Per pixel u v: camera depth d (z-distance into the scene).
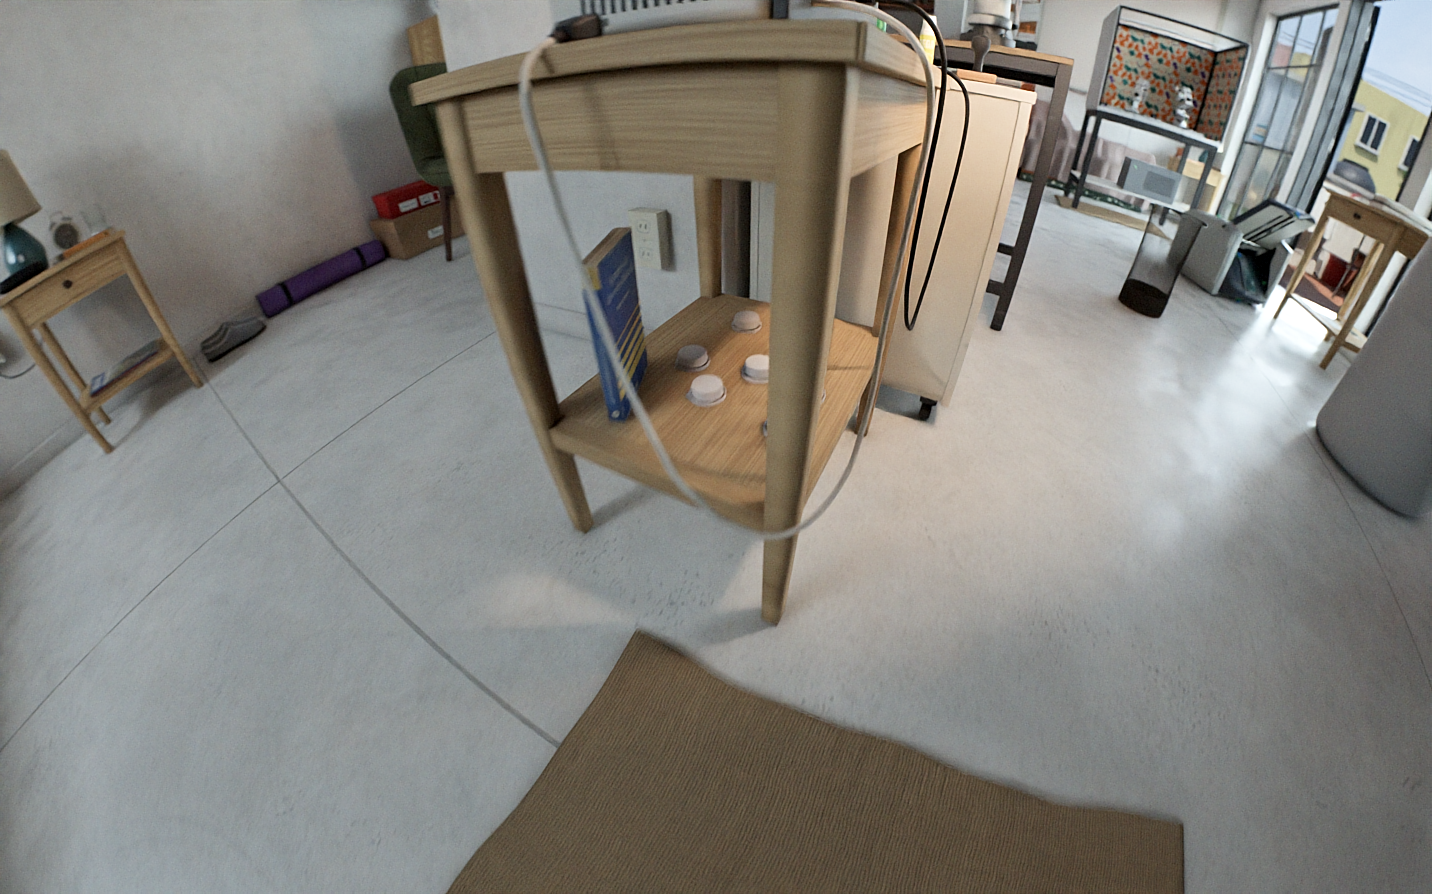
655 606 0.620
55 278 0.558
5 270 0.510
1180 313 1.504
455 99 0.312
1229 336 1.386
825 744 0.475
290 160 1.359
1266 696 0.438
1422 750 0.275
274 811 0.342
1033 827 0.381
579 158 0.306
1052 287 1.564
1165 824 0.348
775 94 0.227
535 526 0.719
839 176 0.247
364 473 0.796
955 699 0.514
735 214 0.805
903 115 0.381
